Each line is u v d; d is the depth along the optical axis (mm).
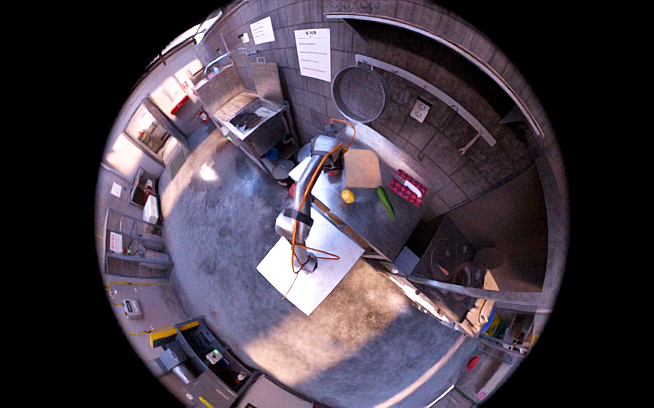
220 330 1254
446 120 410
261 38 419
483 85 153
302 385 1069
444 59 191
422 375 1023
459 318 639
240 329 1291
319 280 720
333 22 242
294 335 1310
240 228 1620
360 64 463
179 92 1073
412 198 792
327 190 807
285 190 1732
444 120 445
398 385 1009
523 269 324
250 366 1119
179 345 548
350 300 1424
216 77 786
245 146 1202
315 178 323
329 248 761
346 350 1257
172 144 2262
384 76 460
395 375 1089
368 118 722
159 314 686
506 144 238
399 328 1311
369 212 776
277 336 1298
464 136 418
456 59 151
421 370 1064
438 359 1088
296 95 986
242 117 1196
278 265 738
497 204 421
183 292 1350
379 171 831
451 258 740
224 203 1706
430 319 1311
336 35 329
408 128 647
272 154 1719
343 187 811
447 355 1084
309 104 1010
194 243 1562
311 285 714
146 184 1490
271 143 1343
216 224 1633
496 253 515
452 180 666
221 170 1846
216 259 1517
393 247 729
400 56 308
